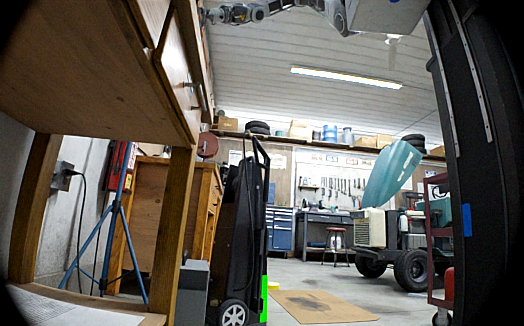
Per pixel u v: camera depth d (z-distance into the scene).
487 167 0.371
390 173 2.572
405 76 4.654
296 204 5.122
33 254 0.707
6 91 0.480
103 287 1.004
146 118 0.596
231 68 4.983
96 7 0.271
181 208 0.746
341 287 2.255
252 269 1.118
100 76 0.423
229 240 1.195
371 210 2.494
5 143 0.675
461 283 0.403
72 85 0.457
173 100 0.506
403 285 2.076
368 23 0.602
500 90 0.338
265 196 1.272
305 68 4.691
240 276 1.162
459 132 0.450
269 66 4.813
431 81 4.674
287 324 1.237
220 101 6.356
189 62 0.569
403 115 6.145
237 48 4.402
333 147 5.625
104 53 0.360
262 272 1.230
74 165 1.008
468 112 0.424
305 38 4.021
